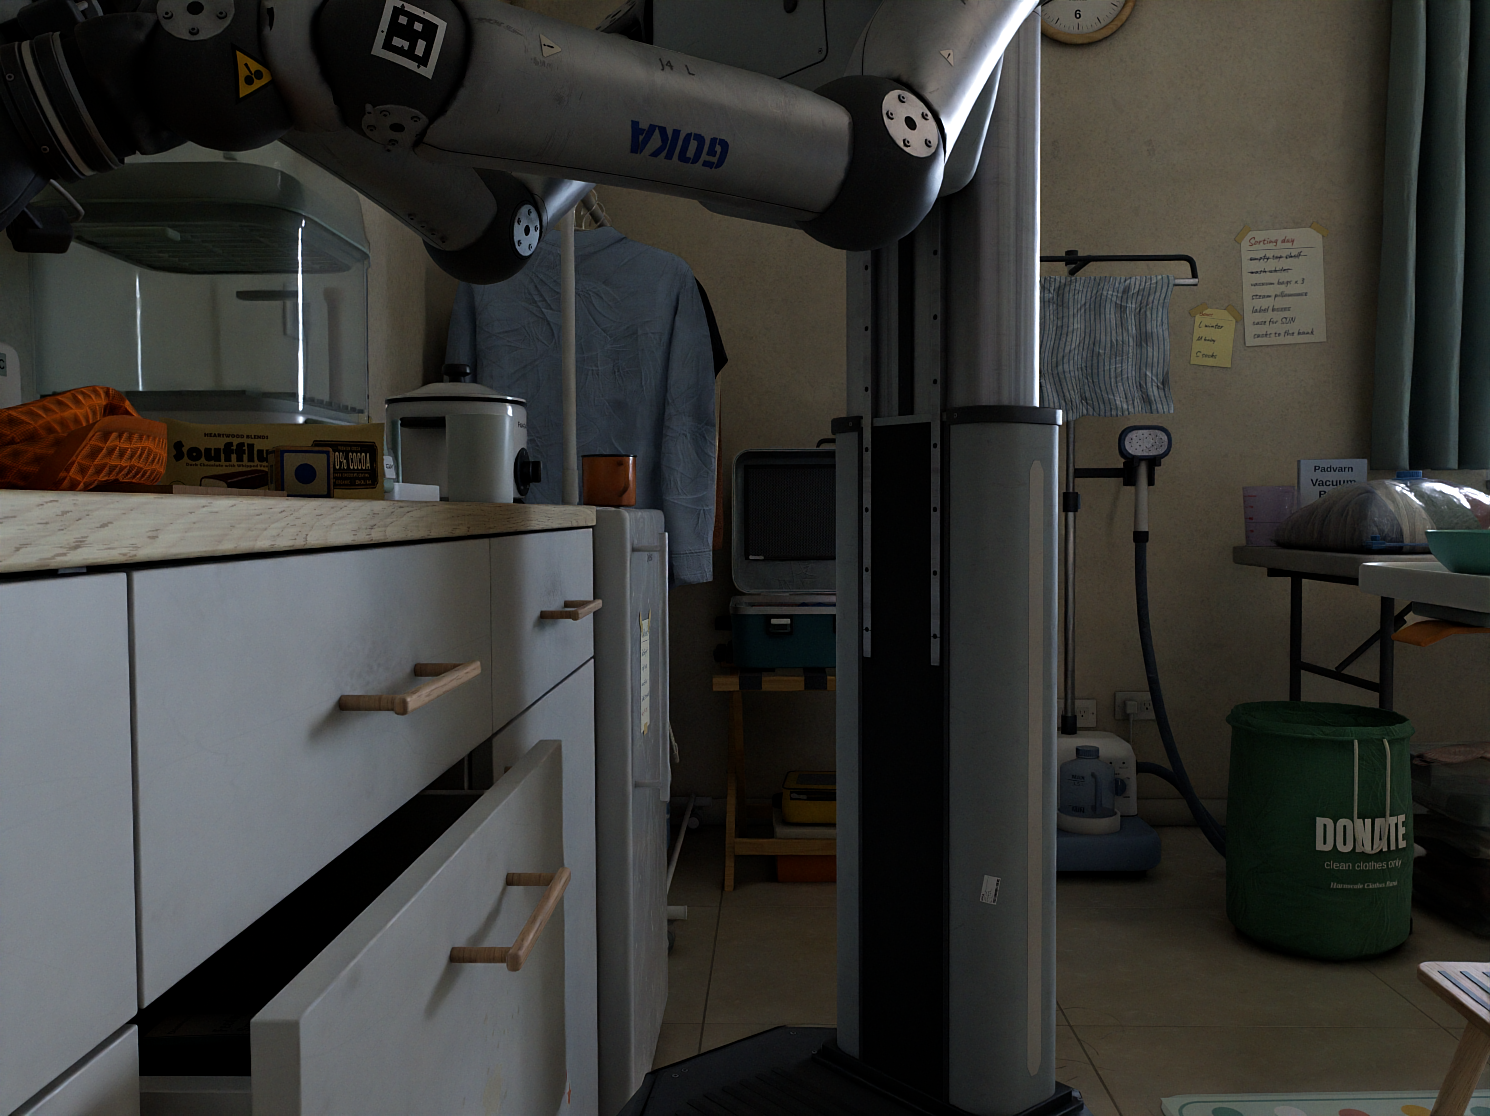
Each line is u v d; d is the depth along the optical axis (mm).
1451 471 3231
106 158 549
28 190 541
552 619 1222
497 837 737
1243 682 3268
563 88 581
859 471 1242
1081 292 2815
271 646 543
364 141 849
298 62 541
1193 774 3281
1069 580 3045
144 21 525
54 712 380
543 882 759
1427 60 3097
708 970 2264
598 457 1872
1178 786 3036
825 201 696
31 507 362
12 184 532
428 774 786
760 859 2982
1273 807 2317
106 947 409
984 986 1145
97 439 489
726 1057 1320
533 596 1127
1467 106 3110
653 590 1811
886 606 1220
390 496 1281
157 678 443
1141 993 2146
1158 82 3210
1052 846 1178
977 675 1136
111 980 412
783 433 3273
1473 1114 1709
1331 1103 1742
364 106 550
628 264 2397
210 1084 459
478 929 690
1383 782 2263
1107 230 3229
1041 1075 1176
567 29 591
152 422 524
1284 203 3214
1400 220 3056
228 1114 455
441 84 552
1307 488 2997
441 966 614
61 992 383
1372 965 2272
